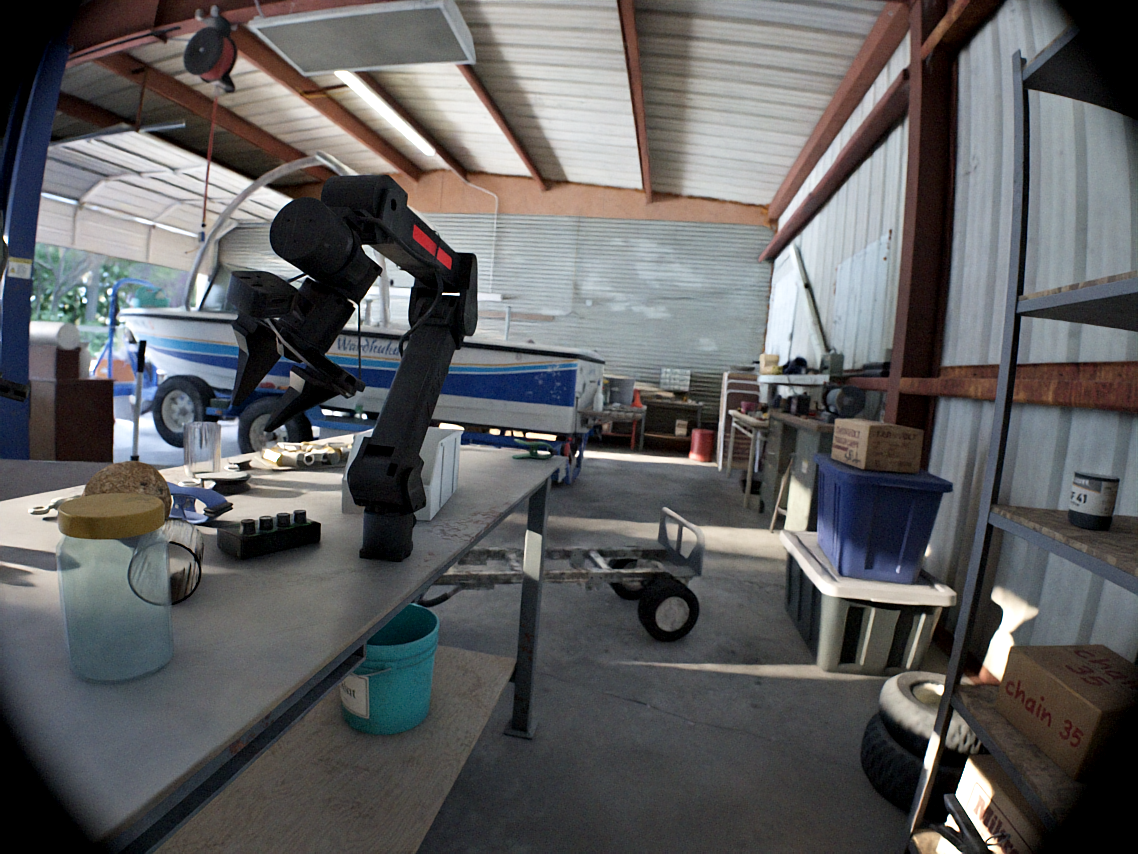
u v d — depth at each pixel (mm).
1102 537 810
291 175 8734
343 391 563
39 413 3103
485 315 8703
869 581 2087
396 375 732
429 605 2138
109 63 4655
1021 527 929
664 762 1529
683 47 4336
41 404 3094
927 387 2456
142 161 6131
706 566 3262
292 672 421
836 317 4709
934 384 2388
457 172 8161
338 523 815
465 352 4326
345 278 527
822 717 1784
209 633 460
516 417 4382
